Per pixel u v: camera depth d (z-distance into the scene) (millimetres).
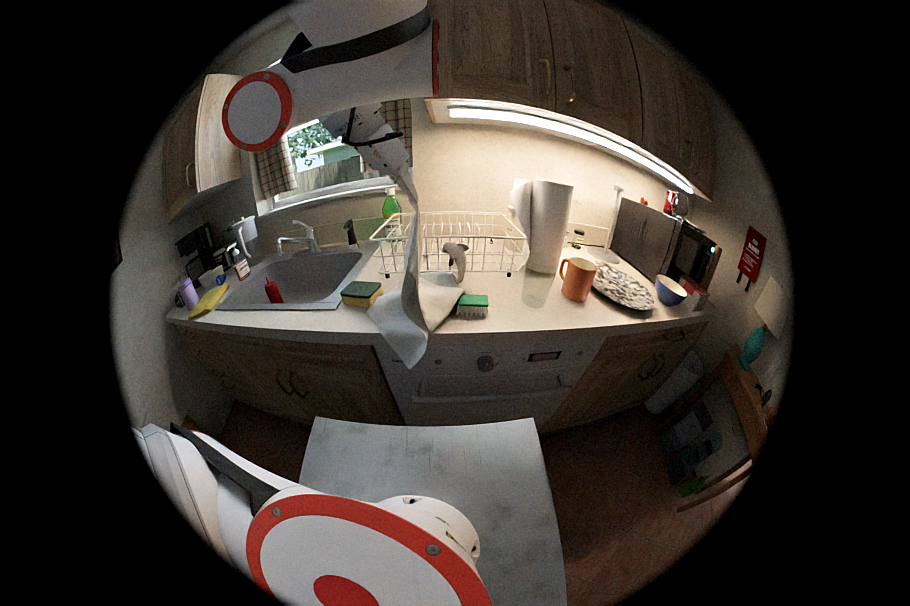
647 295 501
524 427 276
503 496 193
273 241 843
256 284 675
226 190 615
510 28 192
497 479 214
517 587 72
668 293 449
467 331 418
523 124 556
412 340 407
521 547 127
